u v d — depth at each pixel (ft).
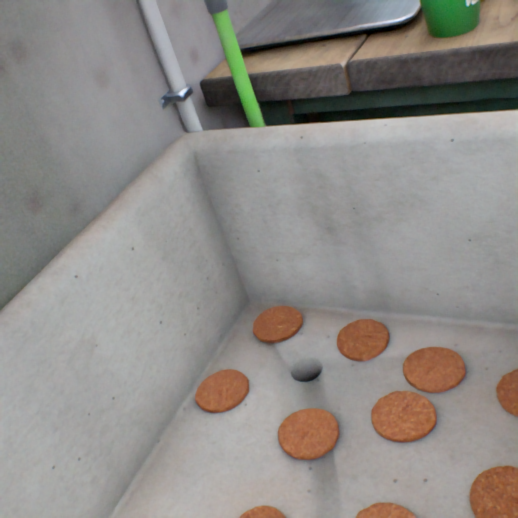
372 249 2.420
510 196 2.034
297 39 2.684
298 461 2.156
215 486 2.171
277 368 2.537
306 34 2.653
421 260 2.351
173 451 2.348
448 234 2.227
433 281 2.389
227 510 2.082
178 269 2.455
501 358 2.258
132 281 2.230
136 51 2.510
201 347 2.612
